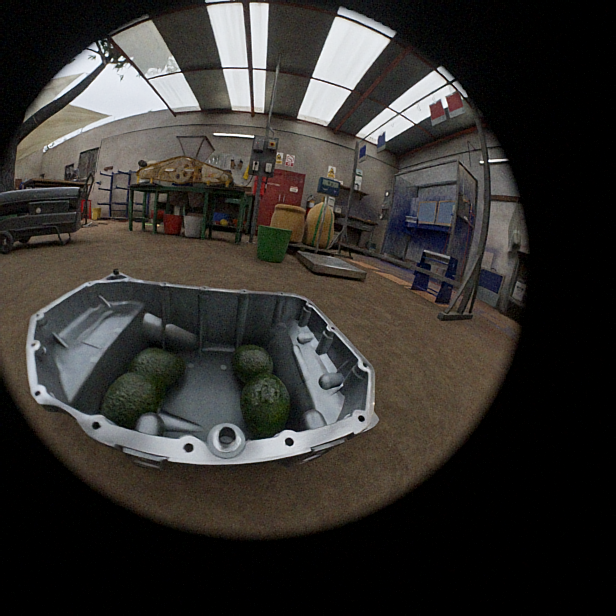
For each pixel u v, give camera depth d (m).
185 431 0.146
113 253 0.833
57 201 0.681
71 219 0.801
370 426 0.078
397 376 0.257
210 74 1.818
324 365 0.200
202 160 1.796
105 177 3.489
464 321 0.501
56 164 3.178
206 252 1.219
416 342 0.377
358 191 3.295
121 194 3.653
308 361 0.215
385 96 1.484
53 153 3.001
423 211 2.376
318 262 1.083
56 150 2.983
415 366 0.277
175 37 0.842
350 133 3.020
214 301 0.291
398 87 1.134
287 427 0.161
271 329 0.325
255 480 0.098
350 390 0.144
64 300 0.151
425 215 2.329
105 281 0.230
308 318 0.279
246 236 3.052
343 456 0.121
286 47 1.138
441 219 1.931
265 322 0.321
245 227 3.264
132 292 0.261
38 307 0.235
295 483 0.093
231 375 0.258
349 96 1.858
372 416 0.087
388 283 1.129
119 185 3.576
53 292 0.321
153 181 1.724
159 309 0.279
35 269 0.389
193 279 0.673
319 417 0.092
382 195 3.456
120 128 3.051
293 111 2.781
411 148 2.501
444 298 0.769
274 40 1.024
